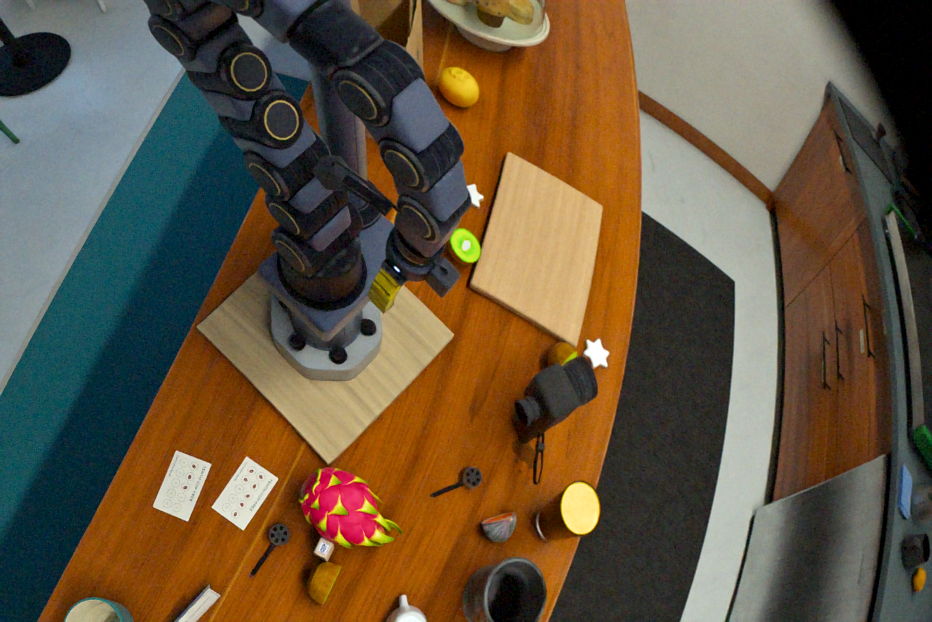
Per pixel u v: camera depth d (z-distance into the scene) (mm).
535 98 799
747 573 1028
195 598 940
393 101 326
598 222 727
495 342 813
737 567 1105
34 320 2188
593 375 601
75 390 2086
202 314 1003
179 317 1993
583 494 615
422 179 358
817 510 666
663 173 1312
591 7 722
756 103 706
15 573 2061
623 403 1385
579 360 617
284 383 925
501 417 798
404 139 343
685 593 1205
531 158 802
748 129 847
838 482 565
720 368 1197
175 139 2099
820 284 666
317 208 592
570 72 761
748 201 1083
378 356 874
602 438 720
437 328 842
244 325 961
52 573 2015
